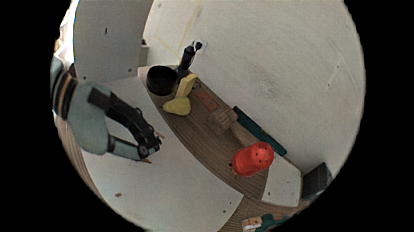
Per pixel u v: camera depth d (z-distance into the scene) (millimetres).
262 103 415
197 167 180
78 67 92
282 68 337
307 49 247
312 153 221
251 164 136
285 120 350
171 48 742
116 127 150
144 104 254
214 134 312
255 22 364
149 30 983
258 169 126
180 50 680
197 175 161
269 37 345
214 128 312
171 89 316
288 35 290
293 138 319
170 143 205
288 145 335
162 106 306
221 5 436
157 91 287
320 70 219
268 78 383
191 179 147
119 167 85
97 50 139
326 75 198
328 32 141
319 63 218
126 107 126
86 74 130
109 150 56
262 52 379
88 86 59
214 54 524
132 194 52
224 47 482
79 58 87
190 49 393
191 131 283
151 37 957
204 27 528
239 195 129
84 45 89
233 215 71
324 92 211
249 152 157
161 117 253
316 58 225
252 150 155
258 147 162
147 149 119
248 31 394
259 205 94
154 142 141
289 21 267
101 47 148
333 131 142
